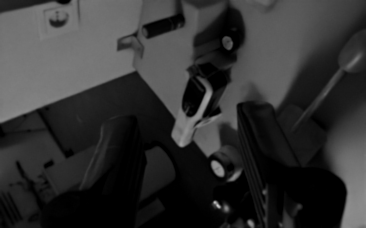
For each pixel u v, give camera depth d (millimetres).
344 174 481
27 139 6234
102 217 98
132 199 106
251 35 513
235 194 547
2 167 5819
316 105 393
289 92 500
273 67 504
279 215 100
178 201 2950
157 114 2573
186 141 717
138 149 122
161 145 2728
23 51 636
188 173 2567
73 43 703
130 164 111
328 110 459
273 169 89
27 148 6131
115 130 115
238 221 610
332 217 77
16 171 5836
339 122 453
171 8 530
